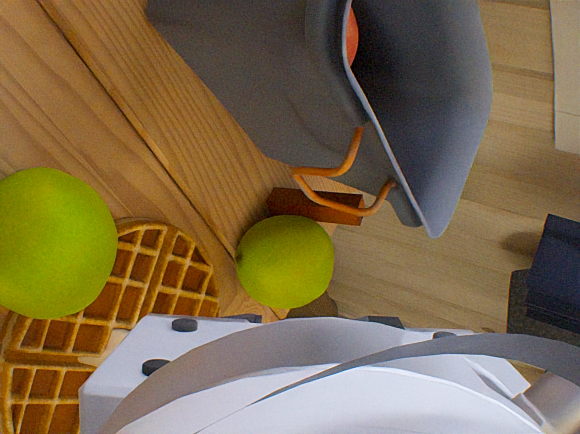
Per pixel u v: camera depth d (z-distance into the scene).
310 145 0.384
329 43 0.245
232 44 0.306
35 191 0.256
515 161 0.654
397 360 0.068
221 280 0.457
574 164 0.598
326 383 0.060
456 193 0.396
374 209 0.329
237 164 0.434
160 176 0.378
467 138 0.403
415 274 1.048
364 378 0.061
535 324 0.712
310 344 0.073
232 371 0.069
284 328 0.081
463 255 0.900
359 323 0.082
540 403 0.072
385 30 0.382
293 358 0.069
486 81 0.397
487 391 0.067
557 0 0.437
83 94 0.316
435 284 1.037
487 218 0.782
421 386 0.061
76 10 0.296
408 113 0.421
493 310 0.996
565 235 0.526
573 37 0.458
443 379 0.065
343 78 0.260
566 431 0.070
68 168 0.323
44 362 0.328
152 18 0.324
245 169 0.443
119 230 0.342
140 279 0.369
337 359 0.067
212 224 0.433
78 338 0.345
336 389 0.058
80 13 0.299
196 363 0.078
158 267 0.380
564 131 0.558
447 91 0.410
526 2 0.471
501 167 0.688
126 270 0.354
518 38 0.506
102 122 0.332
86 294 0.275
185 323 0.143
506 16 0.493
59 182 0.263
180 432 0.055
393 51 0.400
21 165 0.299
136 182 0.364
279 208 0.466
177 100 0.371
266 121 0.385
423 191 0.396
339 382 0.060
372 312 1.326
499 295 0.940
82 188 0.272
